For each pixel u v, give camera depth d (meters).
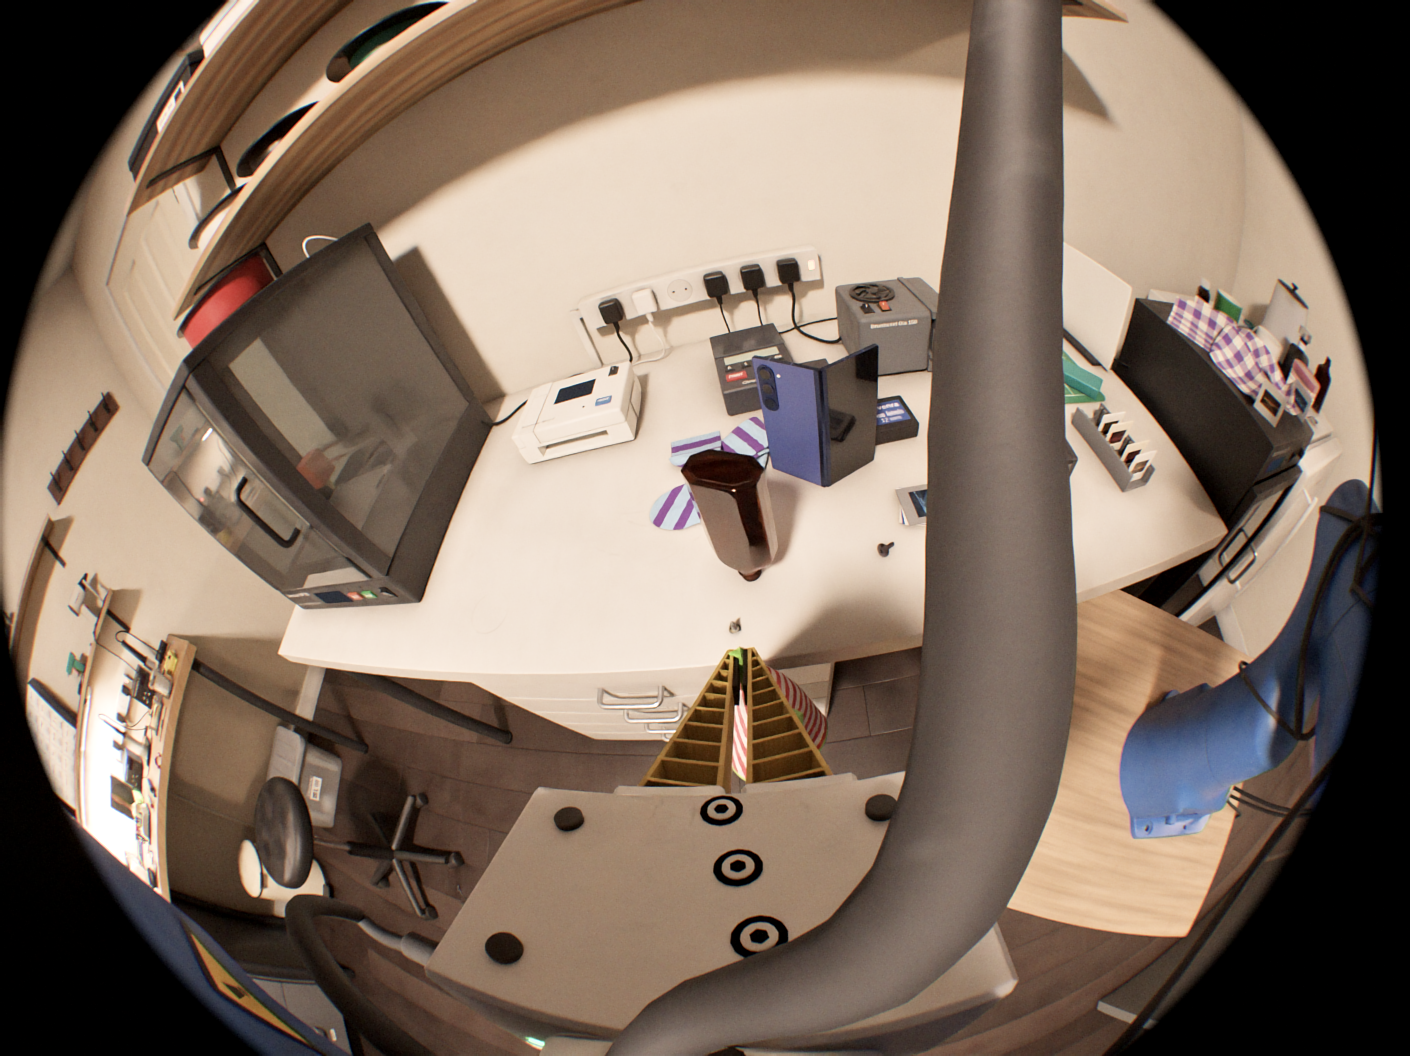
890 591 0.376
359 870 0.873
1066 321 0.519
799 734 0.115
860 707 0.982
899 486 0.446
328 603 0.561
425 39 0.180
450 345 0.739
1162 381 0.350
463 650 0.460
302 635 0.565
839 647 0.358
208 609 0.958
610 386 0.609
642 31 0.324
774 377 0.394
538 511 0.576
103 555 0.430
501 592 0.502
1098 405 0.424
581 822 0.068
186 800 0.501
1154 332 0.336
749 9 0.290
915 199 0.514
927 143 0.430
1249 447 0.187
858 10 0.263
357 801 1.070
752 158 0.495
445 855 0.875
